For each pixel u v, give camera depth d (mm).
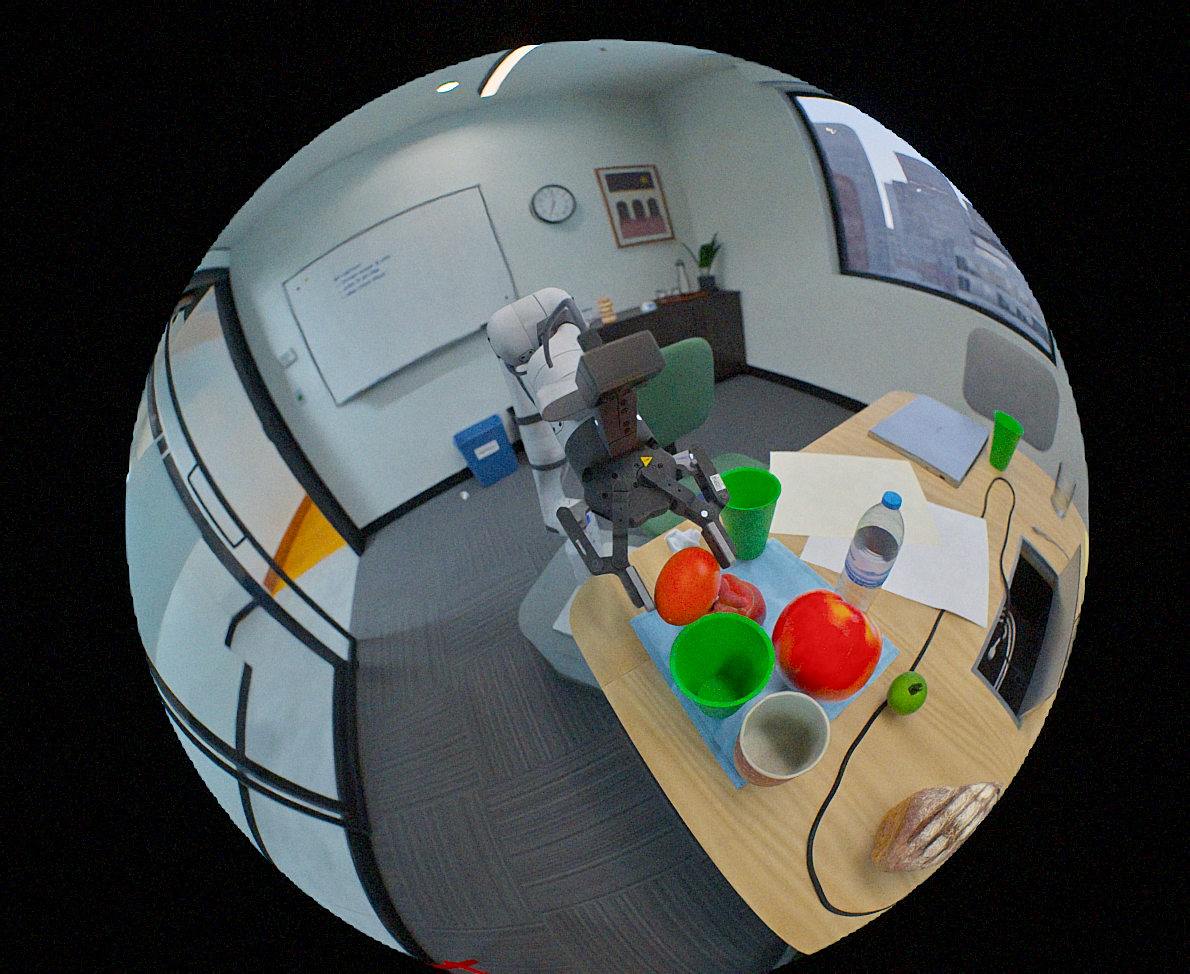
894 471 474
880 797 180
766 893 151
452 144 1112
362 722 1128
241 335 1090
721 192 1666
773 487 394
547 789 856
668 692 340
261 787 399
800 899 131
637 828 717
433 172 1206
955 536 339
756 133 1038
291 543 2752
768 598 389
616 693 354
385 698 1213
